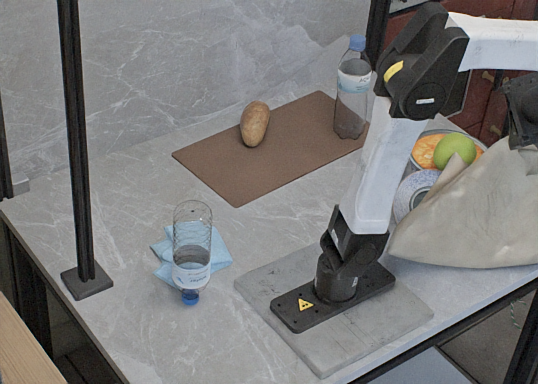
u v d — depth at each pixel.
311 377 1.290
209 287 1.412
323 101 1.835
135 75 1.591
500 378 2.349
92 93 1.556
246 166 1.650
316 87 1.881
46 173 1.593
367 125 1.781
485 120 2.732
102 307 1.363
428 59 1.119
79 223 1.309
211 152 1.675
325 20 1.805
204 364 1.293
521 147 1.377
